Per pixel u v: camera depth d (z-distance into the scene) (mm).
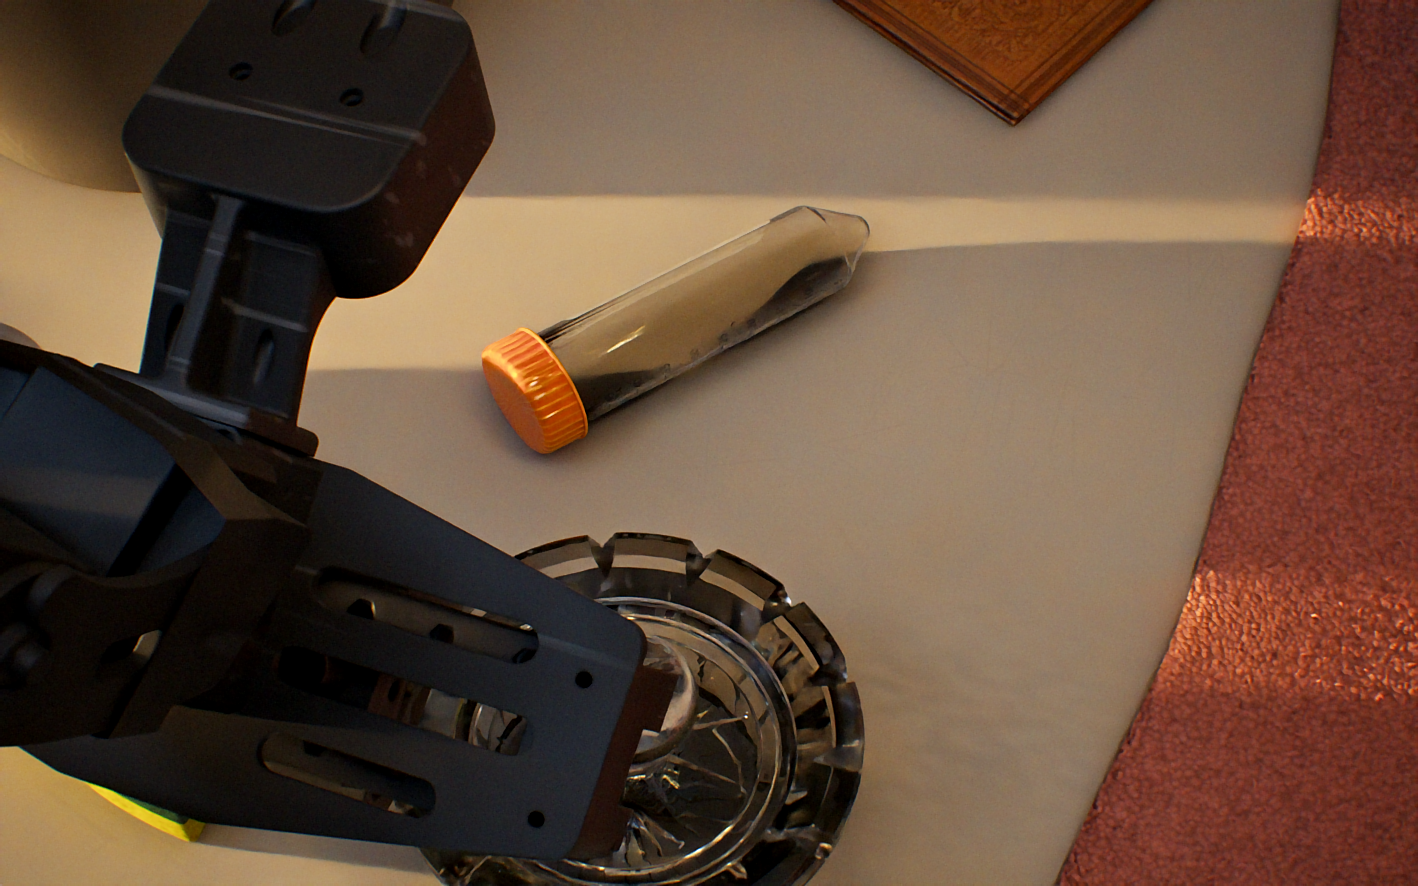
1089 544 838
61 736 420
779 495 844
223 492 432
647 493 844
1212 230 885
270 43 490
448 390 858
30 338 831
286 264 480
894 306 872
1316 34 918
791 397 858
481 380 859
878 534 839
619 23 916
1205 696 812
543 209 885
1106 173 894
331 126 478
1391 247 878
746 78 907
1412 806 799
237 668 493
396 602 512
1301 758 805
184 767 501
